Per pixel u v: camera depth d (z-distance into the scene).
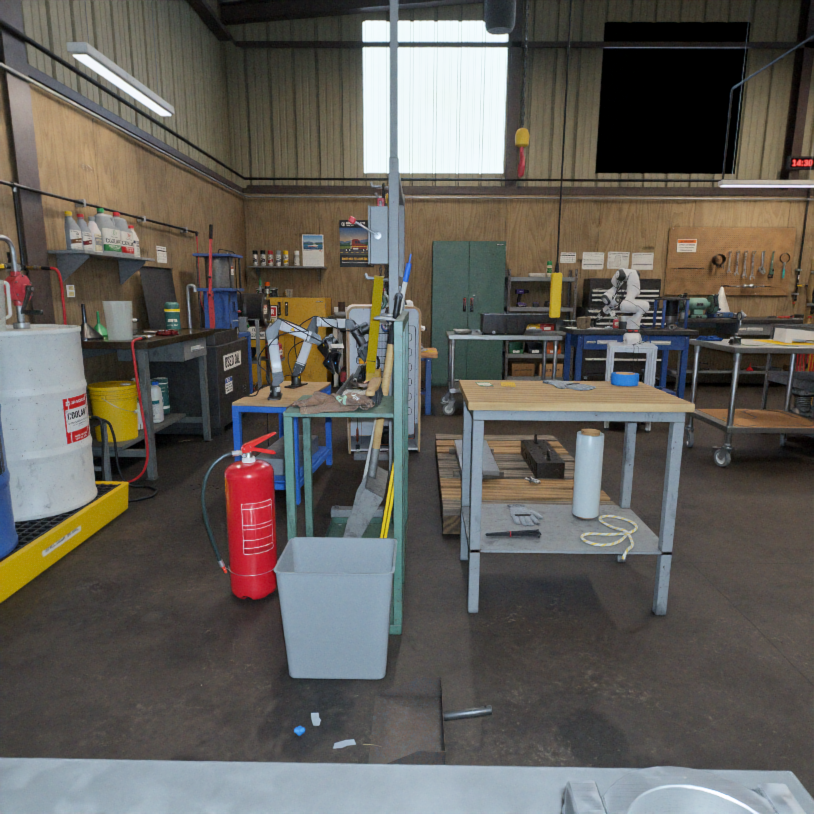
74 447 2.923
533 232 7.848
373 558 2.069
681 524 3.206
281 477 3.476
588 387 2.418
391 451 3.185
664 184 7.926
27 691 1.843
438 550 2.864
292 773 0.399
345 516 3.255
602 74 7.677
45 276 3.668
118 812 0.369
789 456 4.557
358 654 1.882
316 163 7.909
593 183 7.908
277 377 3.449
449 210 7.810
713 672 1.957
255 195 7.808
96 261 4.299
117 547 2.873
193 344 4.488
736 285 7.917
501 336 5.785
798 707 1.795
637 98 7.699
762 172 7.851
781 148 7.791
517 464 3.810
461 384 2.530
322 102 7.762
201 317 5.879
